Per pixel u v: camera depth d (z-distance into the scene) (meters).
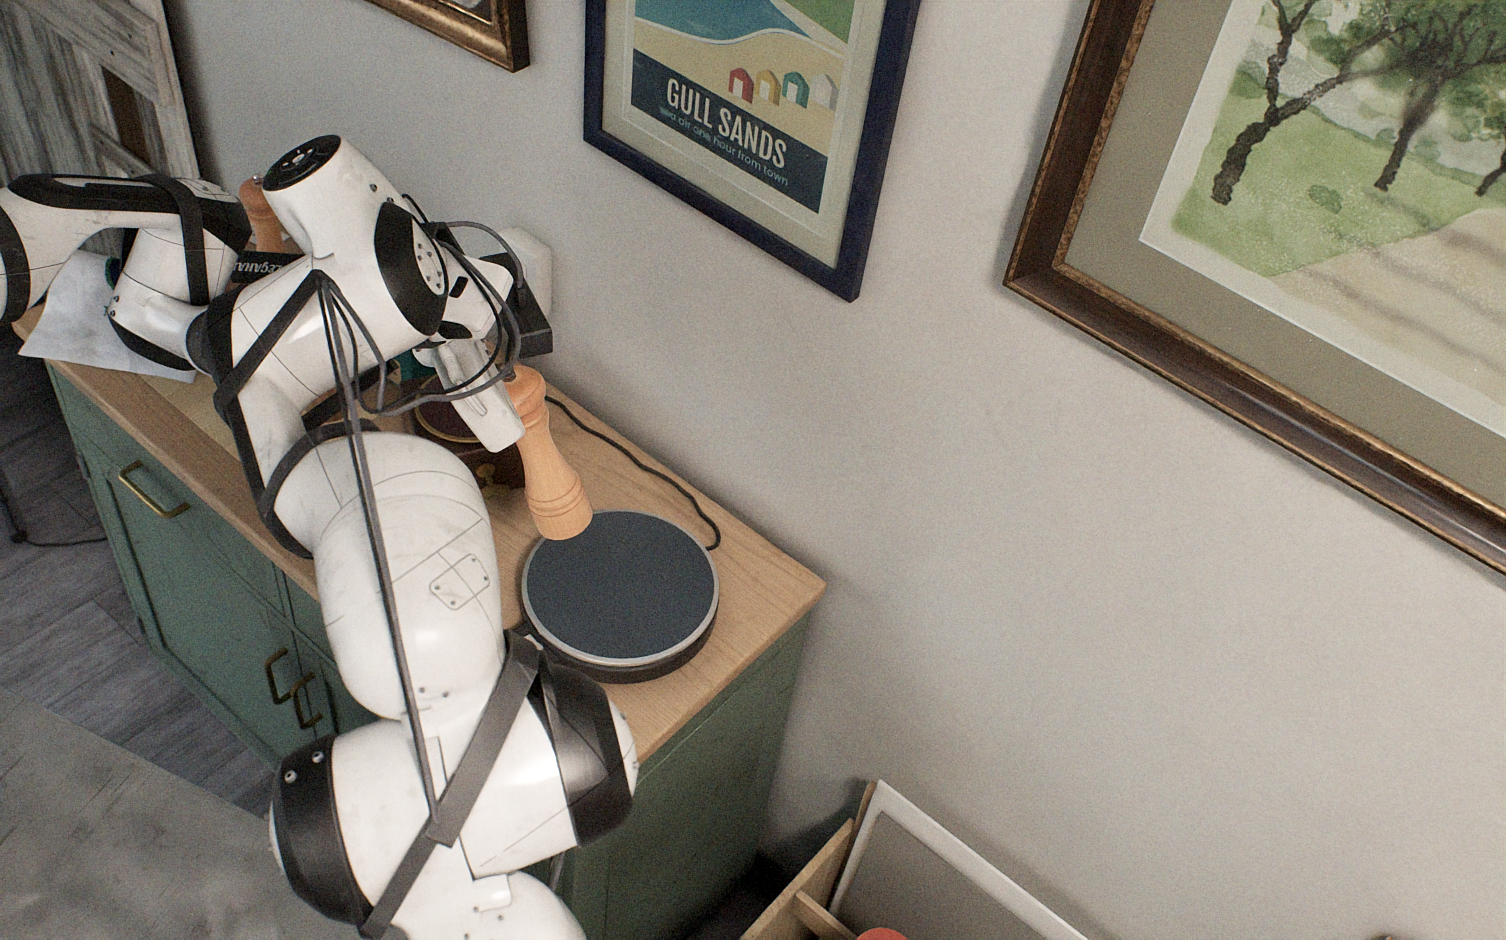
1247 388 1.166
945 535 1.557
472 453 1.681
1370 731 1.299
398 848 0.779
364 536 0.801
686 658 1.587
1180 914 1.631
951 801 1.828
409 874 0.780
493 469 1.711
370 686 0.775
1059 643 1.524
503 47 1.591
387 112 1.866
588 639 1.554
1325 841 1.412
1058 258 1.225
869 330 1.466
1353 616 1.243
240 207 1.383
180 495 1.849
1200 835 1.534
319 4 1.839
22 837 1.460
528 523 1.730
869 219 1.361
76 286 1.879
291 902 1.443
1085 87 1.116
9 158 2.801
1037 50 1.157
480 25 1.600
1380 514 1.170
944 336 1.398
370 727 0.818
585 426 1.851
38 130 2.607
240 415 0.950
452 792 0.779
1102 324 1.226
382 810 0.777
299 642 1.838
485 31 1.600
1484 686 1.190
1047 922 1.718
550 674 0.824
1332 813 1.385
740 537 1.753
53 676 2.478
